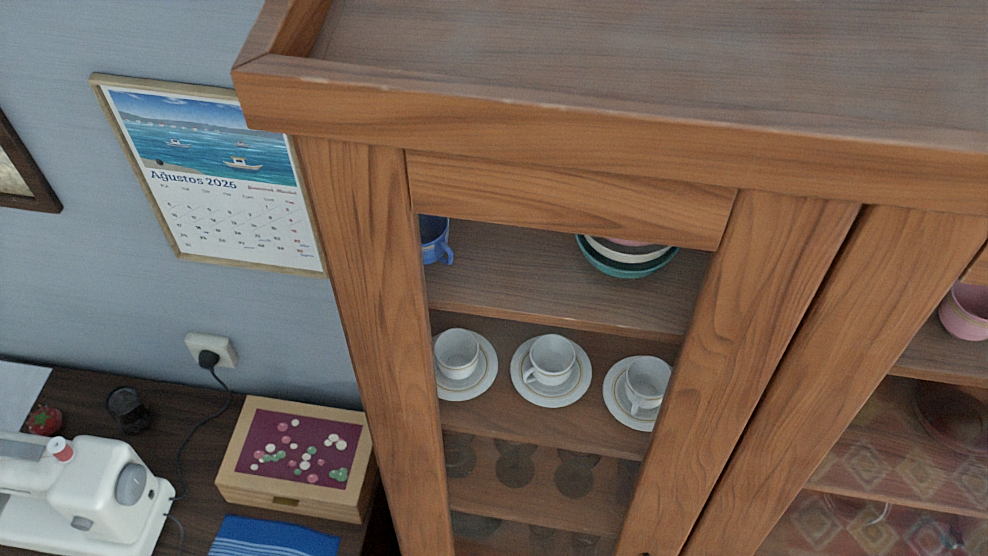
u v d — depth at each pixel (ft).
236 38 3.554
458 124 2.001
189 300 5.357
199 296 5.296
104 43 3.715
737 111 1.883
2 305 5.853
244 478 5.507
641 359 3.685
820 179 1.938
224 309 5.370
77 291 5.516
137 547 5.351
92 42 3.723
